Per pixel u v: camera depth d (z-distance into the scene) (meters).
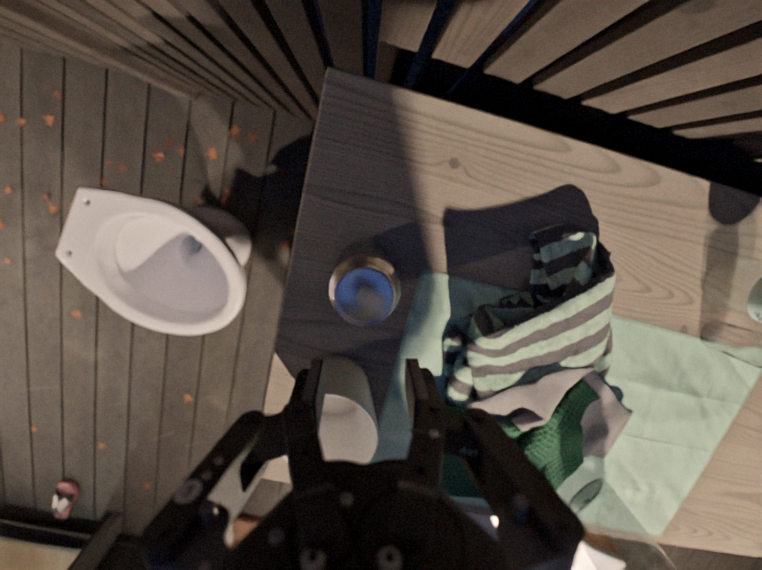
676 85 0.298
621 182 0.395
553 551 0.102
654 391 0.474
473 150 0.380
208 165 1.214
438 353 0.447
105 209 0.860
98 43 0.711
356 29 0.355
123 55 0.788
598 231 0.410
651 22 0.227
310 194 0.387
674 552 1.844
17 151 1.176
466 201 0.395
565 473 0.486
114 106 1.149
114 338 1.383
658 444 0.502
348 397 0.347
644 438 0.498
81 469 1.556
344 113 0.365
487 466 0.145
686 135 0.406
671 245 0.418
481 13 0.269
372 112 0.365
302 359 0.443
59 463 1.545
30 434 1.499
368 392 0.399
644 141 0.469
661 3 0.220
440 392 0.463
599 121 0.452
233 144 1.198
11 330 1.359
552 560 0.100
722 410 0.489
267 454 0.145
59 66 1.109
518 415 0.448
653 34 0.238
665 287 0.434
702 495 0.535
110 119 1.159
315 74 0.568
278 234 1.291
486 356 0.398
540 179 0.391
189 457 1.560
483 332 0.373
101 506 1.620
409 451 0.122
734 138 0.392
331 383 0.366
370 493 0.113
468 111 0.368
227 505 0.121
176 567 0.097
